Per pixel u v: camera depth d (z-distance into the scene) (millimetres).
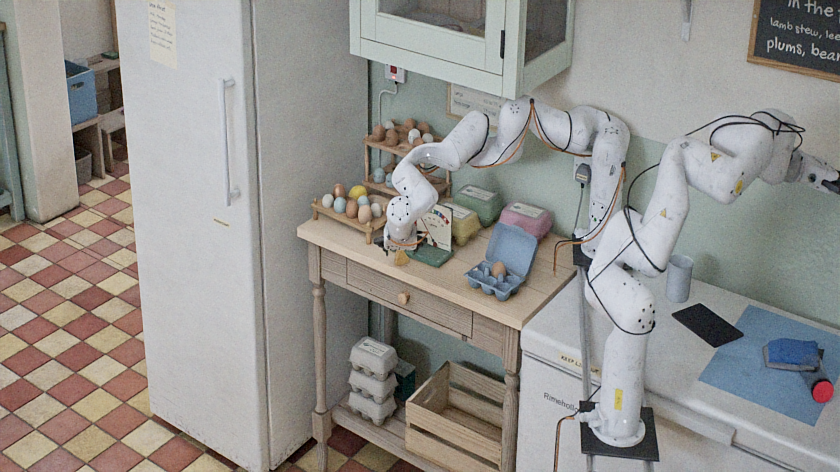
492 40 2914
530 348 2795
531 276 3144
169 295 3653
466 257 3239
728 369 2645
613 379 2300
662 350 2715
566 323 2819
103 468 3734
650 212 2237
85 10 6010
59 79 5220
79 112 5568
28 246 5124
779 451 2426
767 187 2915
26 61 5038
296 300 3578
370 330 4052
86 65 5858
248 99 3162
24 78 5055
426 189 2875
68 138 5342
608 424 2342
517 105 2982
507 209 3339
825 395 2519
